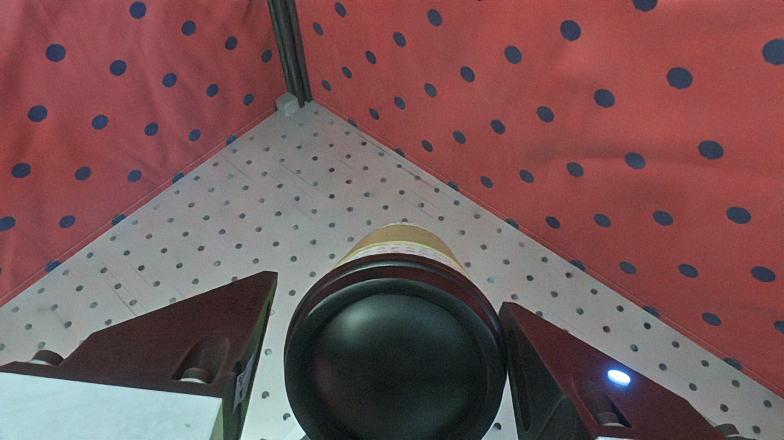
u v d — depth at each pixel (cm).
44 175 41.7
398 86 47.4
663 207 35.5
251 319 12.1
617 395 11.4
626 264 41.7
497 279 45.8
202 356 10.7
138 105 45.0
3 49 34.5
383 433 14.1
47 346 42.8
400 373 13.5
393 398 13.7
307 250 48.0
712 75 27.6
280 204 51.3
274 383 40.7
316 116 58.7
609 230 40.6
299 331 13.4
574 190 40.5
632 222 38.4
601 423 10.4
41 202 42.8
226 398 9.3
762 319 35.7
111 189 47.5
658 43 28.5
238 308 12.6
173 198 52.0
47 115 39.3
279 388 40.4
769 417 38.3
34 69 36.8
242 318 12.1
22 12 34.2
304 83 57.6
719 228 33.5
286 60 55.1
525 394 13.4
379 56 46.5
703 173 31.8
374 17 43.5
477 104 41.8
